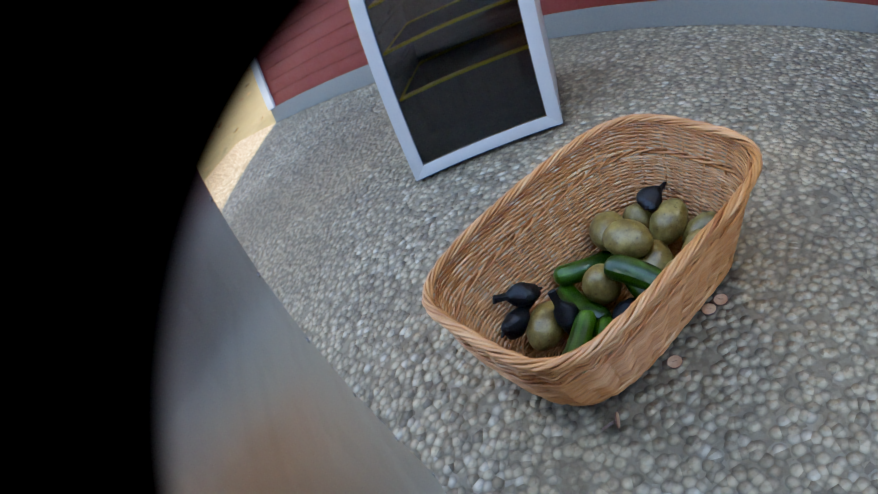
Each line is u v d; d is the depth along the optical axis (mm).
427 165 1318
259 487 195
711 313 1033
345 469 365
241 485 175
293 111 2087
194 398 158
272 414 264
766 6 1751
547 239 977
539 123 1389
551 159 922
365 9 825
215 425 172
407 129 1190
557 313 917
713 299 1051
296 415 314
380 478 455
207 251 238
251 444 209
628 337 783
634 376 935
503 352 686
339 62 1870
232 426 193
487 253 867
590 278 933
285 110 2065
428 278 770
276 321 372
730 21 1825
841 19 1758
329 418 400
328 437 367
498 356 685
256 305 327
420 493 585
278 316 386
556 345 992
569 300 981
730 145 944
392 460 555
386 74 1019
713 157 987
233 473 172
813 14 1757
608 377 830
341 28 1680
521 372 735
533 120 1377
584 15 1816
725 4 1759
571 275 984
